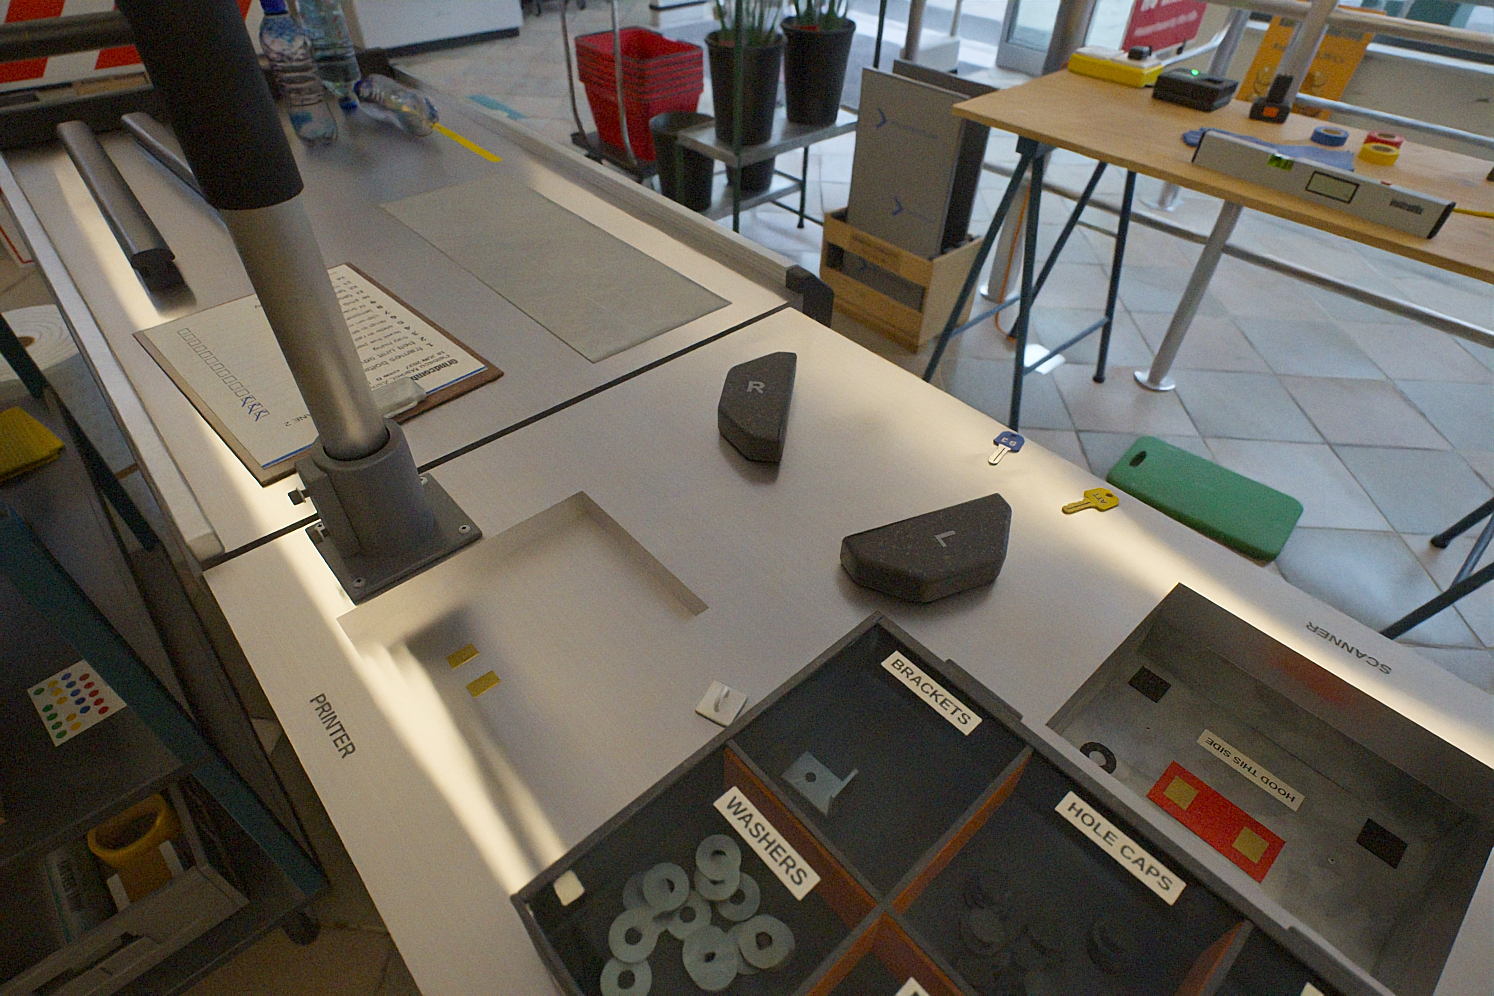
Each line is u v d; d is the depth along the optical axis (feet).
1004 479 2.145
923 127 6.776
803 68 7.776
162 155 3.456
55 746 2.683
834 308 8.361
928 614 1.797
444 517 1.969
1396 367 7.772
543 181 3.620
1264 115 5.431
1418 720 1.618
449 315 2.727
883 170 7.295
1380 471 6.596
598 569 1.987
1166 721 1.925
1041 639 1.751
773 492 2.089
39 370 4.067
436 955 1.266
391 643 1.809
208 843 3.390
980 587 1.859
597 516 2.083
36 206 3.331
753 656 1.703
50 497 3.574
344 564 1.848
